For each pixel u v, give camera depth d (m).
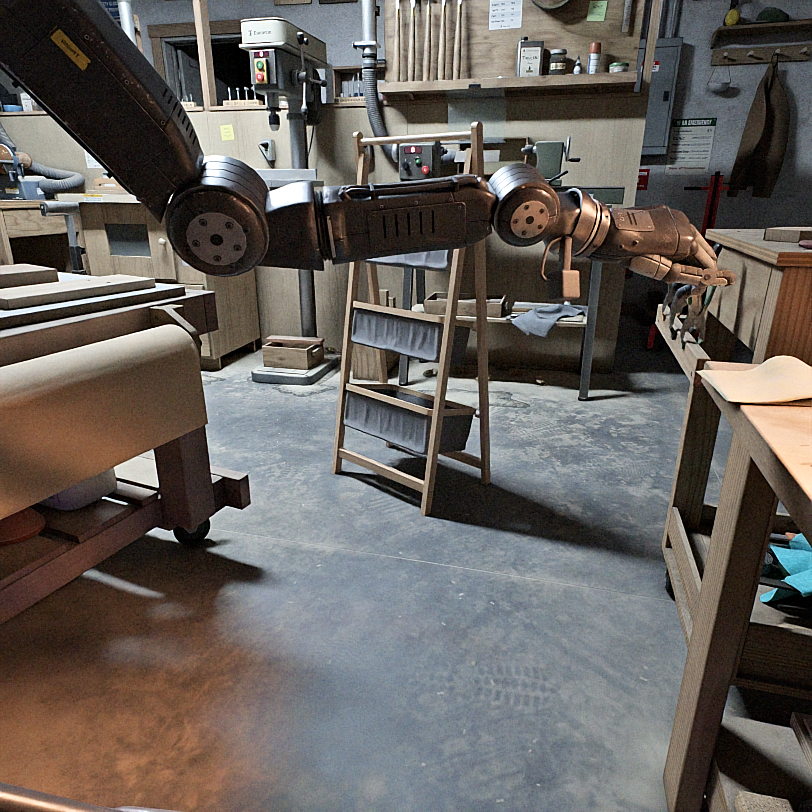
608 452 2.272
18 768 1.043
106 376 0.975
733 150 4.177
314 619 1.393
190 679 1.225
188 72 5.202
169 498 1.459
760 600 1.153
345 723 1.125
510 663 1.266
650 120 4.139
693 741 0.882
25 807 0.570
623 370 3.289
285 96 2.777
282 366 3.102
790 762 0.877
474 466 2.030
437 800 0.986
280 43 2.562
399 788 1.005
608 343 3.195
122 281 1.240
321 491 1.977
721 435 2.430
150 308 1.194
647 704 1.169
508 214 0.572
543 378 3.051
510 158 3.015
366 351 3.060
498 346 3.353
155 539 1.708
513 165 0.596
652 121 4.138
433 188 0.564
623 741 1.091
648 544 1.689
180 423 1.126
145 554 1.639
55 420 0.897
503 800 0.986
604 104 2.835
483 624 1.378
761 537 0.755
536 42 2.751
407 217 0.571
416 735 1.101
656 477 2.078
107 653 1.294
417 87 2.910
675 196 4.359
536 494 1.960
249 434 2.431
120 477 1.536
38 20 0.431
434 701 1.173
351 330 1.988
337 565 1.591
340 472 2.109
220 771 1.034
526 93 2.902
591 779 1.022
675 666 1.261
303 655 1.287
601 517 1.825
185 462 1.409
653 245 0.606
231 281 3.298
